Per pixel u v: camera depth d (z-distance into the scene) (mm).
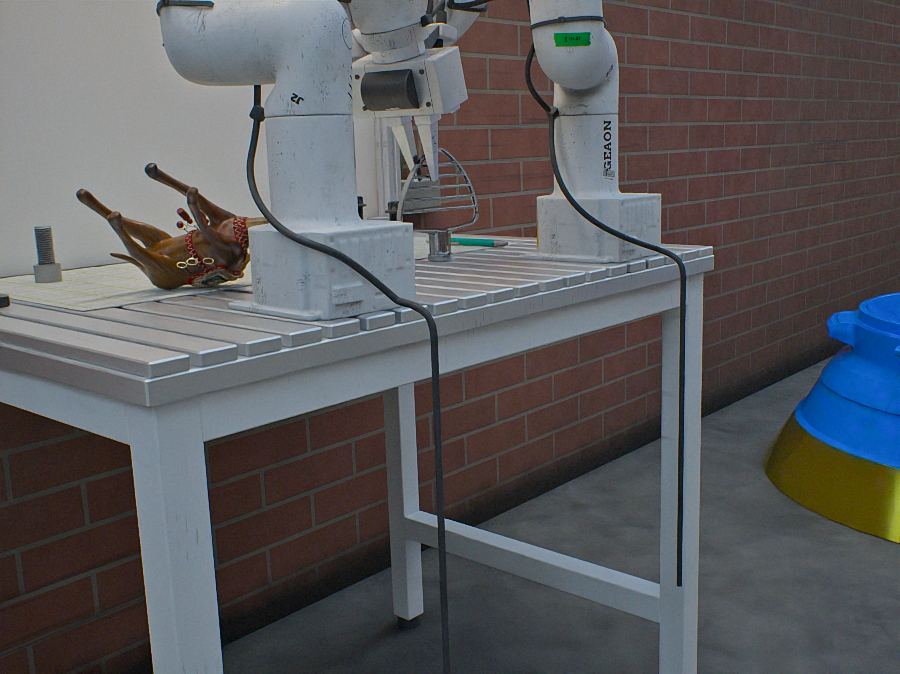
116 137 1318
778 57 3209
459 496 2214
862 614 1796
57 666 1520
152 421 721
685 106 2789
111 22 1295
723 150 2990
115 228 948
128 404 741
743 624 1774
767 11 3113
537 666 1656
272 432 1790
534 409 2395
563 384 2478
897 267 4339
